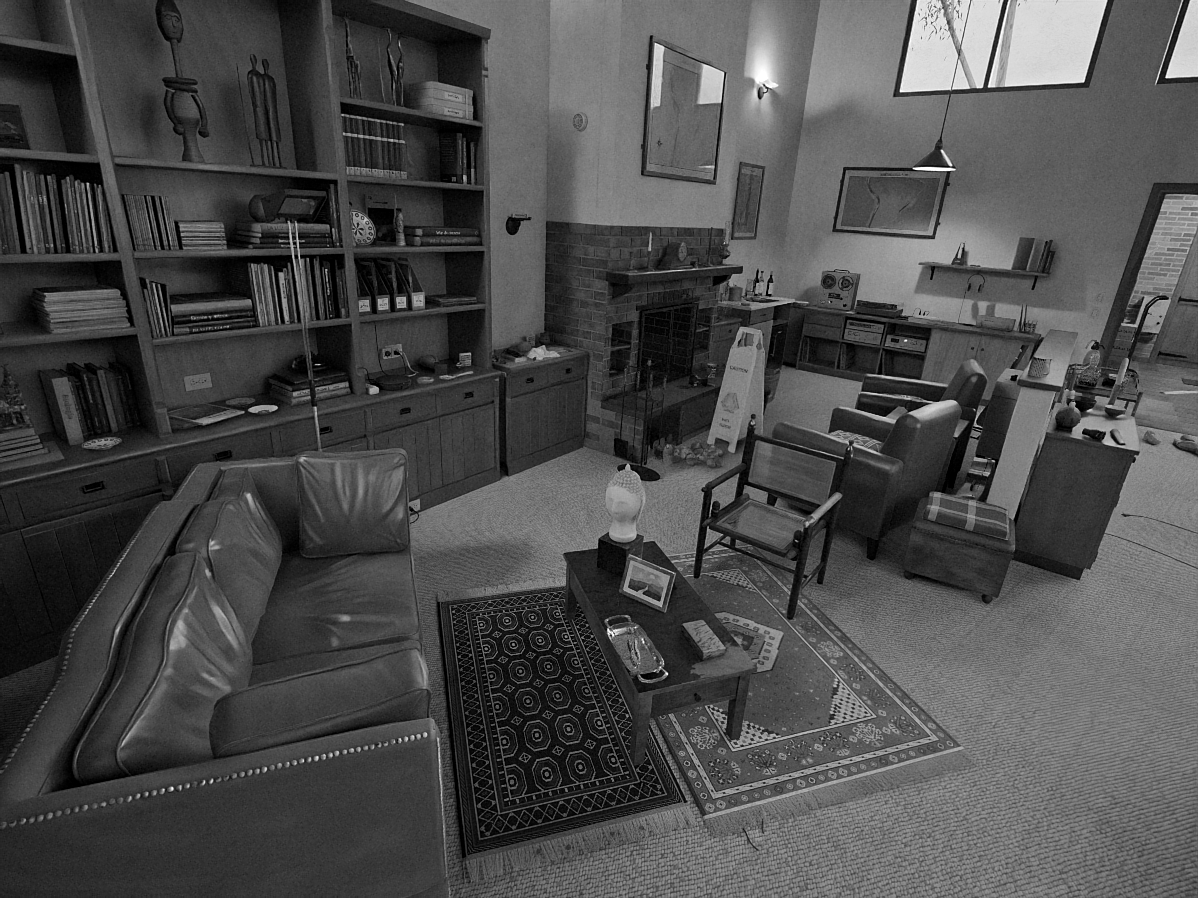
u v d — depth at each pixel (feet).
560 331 15.512
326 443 10.233
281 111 9.705
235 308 8.844
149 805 3.621
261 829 3.963
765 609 9.745
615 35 12.567
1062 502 10.933
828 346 26.026
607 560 8.496
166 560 5.564
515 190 13.901
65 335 7.370
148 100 8.375
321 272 9.732
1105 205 19.700
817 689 8.134
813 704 7.876
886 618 9.717
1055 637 9.477
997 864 6.014
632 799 6.465
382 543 8.263
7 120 7.087
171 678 4.552
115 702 4.197
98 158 7.184
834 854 6.030
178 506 6.543
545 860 5.829
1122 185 19.332
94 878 3.692
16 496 7.239
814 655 8.770
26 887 3.573
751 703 7.838
